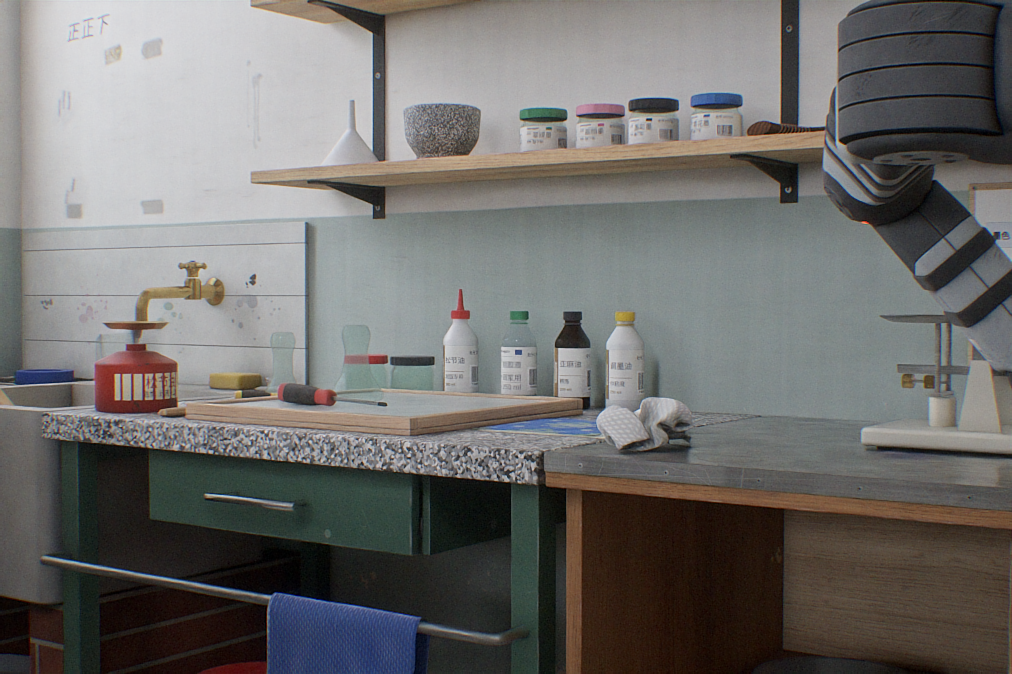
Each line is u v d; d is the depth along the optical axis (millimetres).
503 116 2405
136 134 2946
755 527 2026
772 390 2131
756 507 2027
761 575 2046
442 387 2495
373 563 2597
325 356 2653
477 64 2434
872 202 1107
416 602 2541
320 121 2647
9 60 3142
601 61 2290
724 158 2018
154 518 2063
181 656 2426
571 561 1646
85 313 3037
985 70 852
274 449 1877
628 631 1731
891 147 868
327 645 1774
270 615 1827
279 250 2699
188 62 2850
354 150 2450
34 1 3134
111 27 2984
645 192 2249
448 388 2356
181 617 2425
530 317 2383
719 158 2018
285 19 2692
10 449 2245
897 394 2019
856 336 2053
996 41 849
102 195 3013
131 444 2044
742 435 1824
